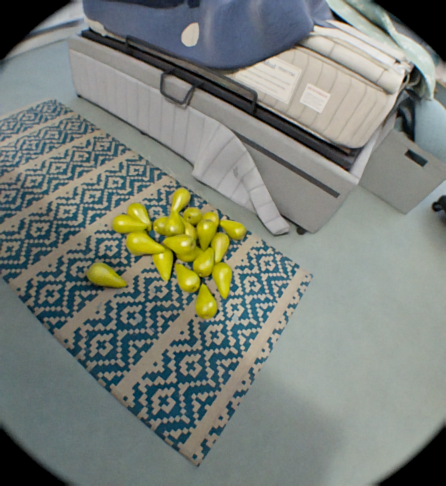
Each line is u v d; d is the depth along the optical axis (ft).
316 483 1.813
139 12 2.574
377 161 3.983
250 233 3.190
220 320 2.470
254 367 2.288
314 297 2.870
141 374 2.053
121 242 2.715
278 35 2.016
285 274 2.959
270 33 2.029
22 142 3.231
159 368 2.110
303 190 2.898
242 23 2.165
